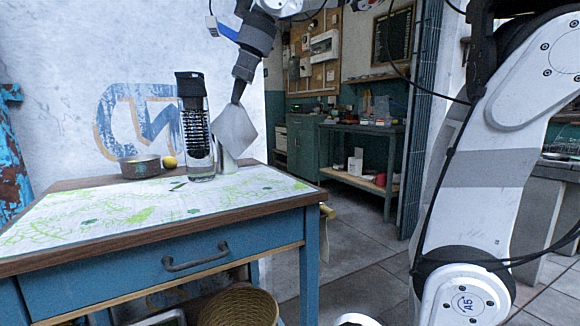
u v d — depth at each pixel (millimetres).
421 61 1449
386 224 2007
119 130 763
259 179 652
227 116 667
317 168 2934
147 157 764
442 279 395
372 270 1458
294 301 1241
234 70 613
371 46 2373
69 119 703
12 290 342
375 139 2512
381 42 2280
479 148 345
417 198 1729
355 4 665
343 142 2932
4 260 325
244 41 611
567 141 1547
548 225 1211
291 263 1540
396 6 2111
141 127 789
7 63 624
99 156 754
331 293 1288
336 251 1654
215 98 875
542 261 1272
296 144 3154
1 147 605
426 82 1512
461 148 352
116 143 766
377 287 1322
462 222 402
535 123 317
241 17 627
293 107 3215
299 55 3424
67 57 673
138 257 415
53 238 376
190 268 463
